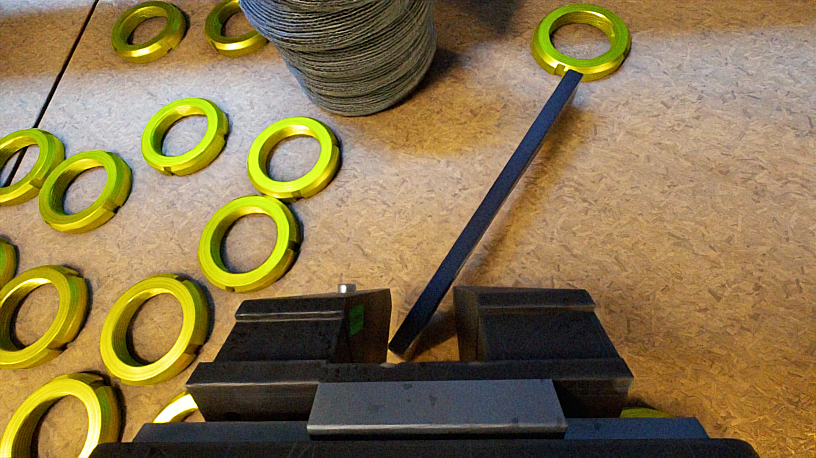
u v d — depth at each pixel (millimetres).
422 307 160
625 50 224
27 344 209
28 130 258
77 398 194
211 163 239
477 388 61
